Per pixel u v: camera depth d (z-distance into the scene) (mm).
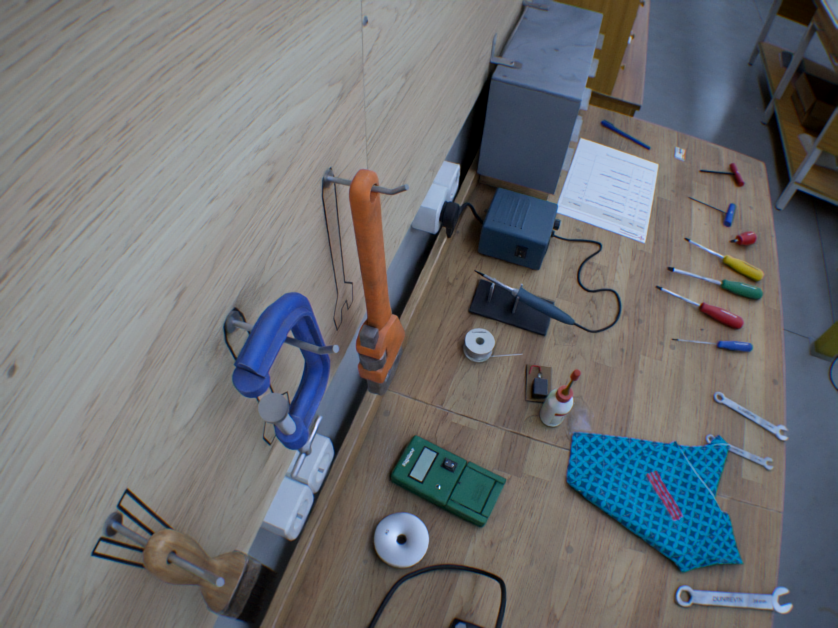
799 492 1707
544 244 1000
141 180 228
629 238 1138
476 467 811
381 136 531
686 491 814
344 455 784
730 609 712
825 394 1943
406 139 618
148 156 227
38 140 164
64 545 233
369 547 765
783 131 2649
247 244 345
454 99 790
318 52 347
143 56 200
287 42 306
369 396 840
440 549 768
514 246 1031
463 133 1126
